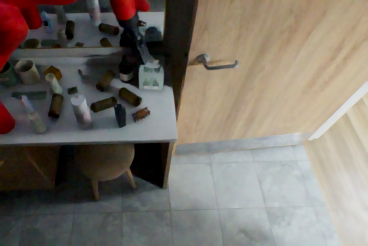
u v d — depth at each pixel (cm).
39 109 134.0
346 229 174.6
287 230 174.2
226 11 101.0
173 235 172.5
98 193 186.9
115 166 151.0
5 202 183.5
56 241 170.5
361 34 117.8
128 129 128.0
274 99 152.4
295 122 176.9
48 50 143.3
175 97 180.1
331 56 127.6
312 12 105.4
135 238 171.5
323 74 138.3
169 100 137.1
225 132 178.4
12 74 138.1
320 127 193.8
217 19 103.6
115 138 125.4
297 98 154.0
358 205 182.8
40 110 133.7
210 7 98.9
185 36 138.4
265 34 112.2
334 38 118.2
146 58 113.2
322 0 101.4
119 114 119.3
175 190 188.1
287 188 189.0
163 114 132.5
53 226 175.3
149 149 205.0
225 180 192.0
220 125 170.2
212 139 184.7
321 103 161.0
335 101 160.7
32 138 125.3
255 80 136.6
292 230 174.2
